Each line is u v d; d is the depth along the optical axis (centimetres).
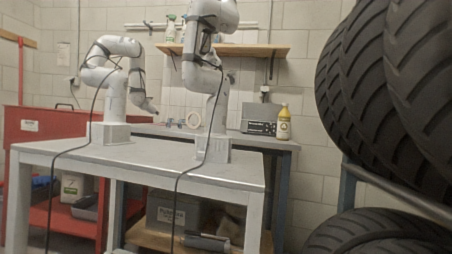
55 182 176.8
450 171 24.1
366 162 45.9
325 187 128.5
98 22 162.8
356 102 35.9
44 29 174.5
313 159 129.7
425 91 23.4
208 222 133.0
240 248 109.0
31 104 172.4
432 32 22.8
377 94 32.6
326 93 50.7
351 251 49.9
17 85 162.2
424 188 33.0
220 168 49.1
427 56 23.0
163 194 118.4
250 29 136.2
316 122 128.6
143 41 154.4
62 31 170.6
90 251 121.2
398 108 27.1
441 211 33.4
